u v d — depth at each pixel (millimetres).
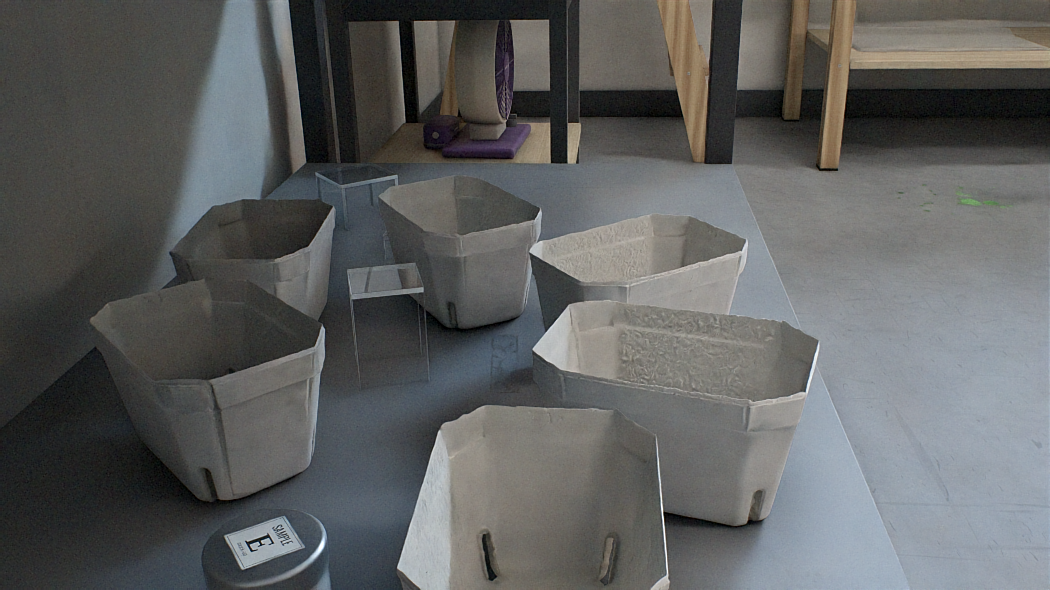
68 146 937
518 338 920
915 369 1359
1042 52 2281
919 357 1393
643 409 611
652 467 536
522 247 916
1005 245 1816
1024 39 2449
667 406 602
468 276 902
